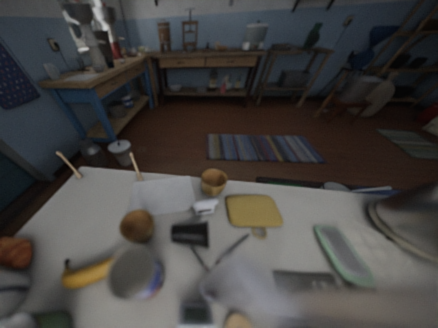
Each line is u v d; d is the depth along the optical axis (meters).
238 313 0.253
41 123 1.420
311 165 1.606
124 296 0.187
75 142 1.817
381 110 2.449
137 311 0.260
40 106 1.395
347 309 0.114
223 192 0.435
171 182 0.470
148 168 1.679
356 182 1.418
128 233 0.333
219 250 0.324
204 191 0.404
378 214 0.341
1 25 1.084
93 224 0.380
